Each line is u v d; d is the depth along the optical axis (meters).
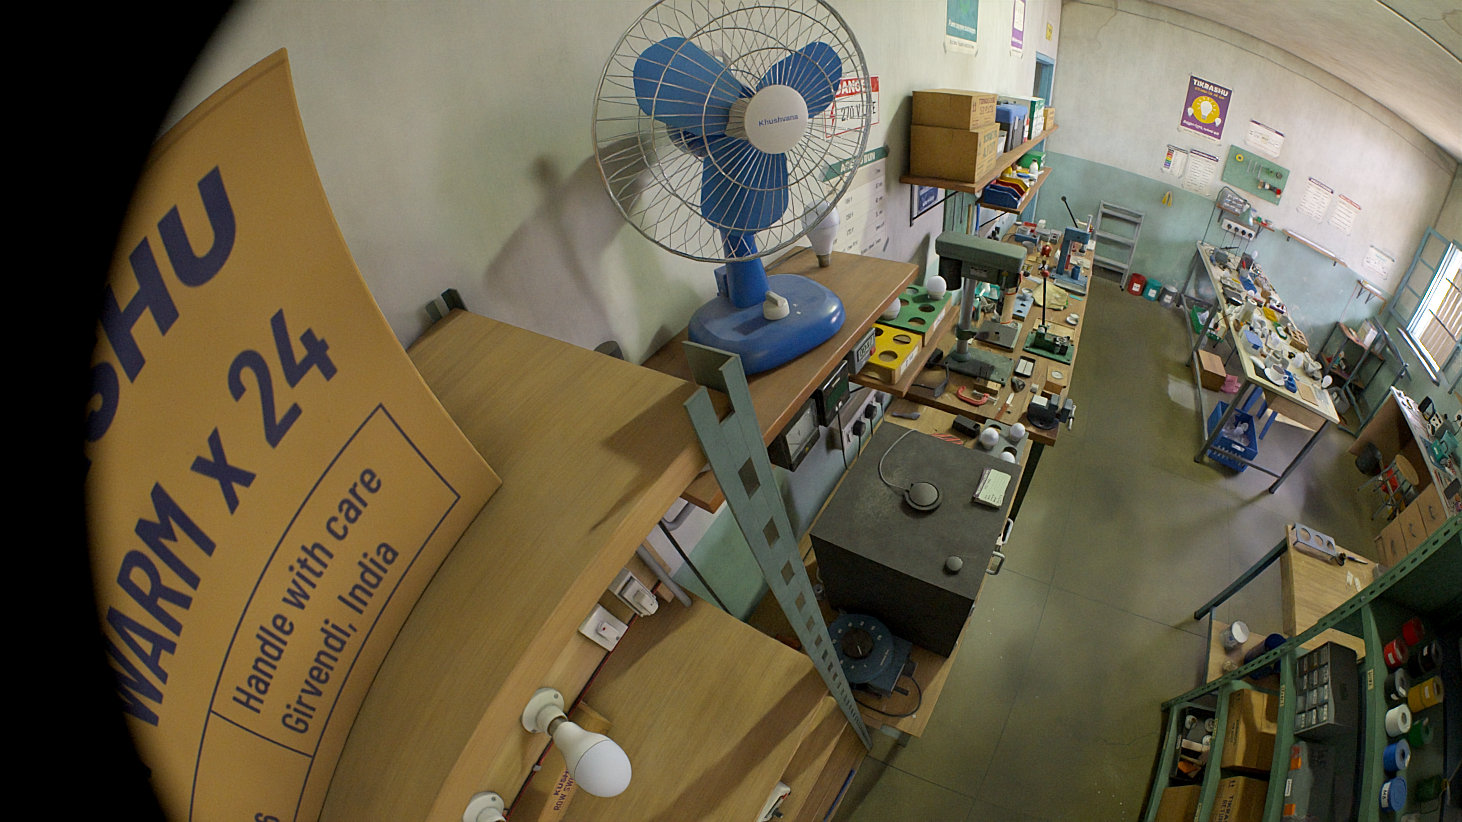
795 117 0.347
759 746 0.471
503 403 0.187
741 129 0.360
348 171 0.130
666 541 0.757
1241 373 3.180
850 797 1.458
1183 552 2.116
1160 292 3.911
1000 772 1.507
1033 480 2.450
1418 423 1.772
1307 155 2.127
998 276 1.443
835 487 1.435
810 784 0.685
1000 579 2.073
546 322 0.412
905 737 1.299
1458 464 1.494
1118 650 1.809
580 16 0.243
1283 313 2.468
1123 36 2.277
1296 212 2.552
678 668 0.530
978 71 1.305
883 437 1.025
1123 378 3.048
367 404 0.083
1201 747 1.341
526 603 0.119
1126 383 3.012
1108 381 3.019
